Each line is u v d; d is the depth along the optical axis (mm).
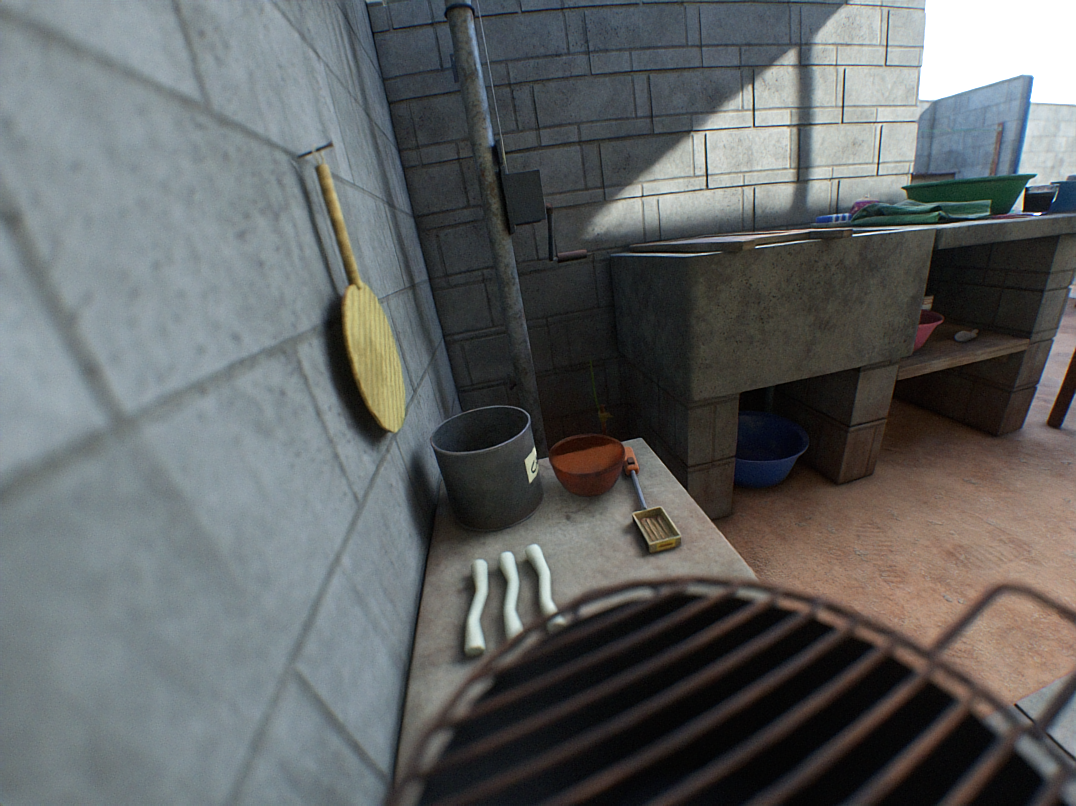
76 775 120
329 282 483
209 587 212
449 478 671
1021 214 921
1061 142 4382
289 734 243
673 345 984
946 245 887
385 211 853
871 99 1262
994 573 825
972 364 1331
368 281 647
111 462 169
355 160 678
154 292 211
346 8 761
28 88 143
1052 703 147
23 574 123
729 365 930
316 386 403
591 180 1262
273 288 348
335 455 416
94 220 175
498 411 796
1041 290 1069
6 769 101
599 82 1146
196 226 254
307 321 407
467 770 194
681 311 900
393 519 551
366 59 890
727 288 852
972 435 1335
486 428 815
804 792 205
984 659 666
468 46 792
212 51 288
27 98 143
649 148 1245
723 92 1201
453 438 782
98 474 161
